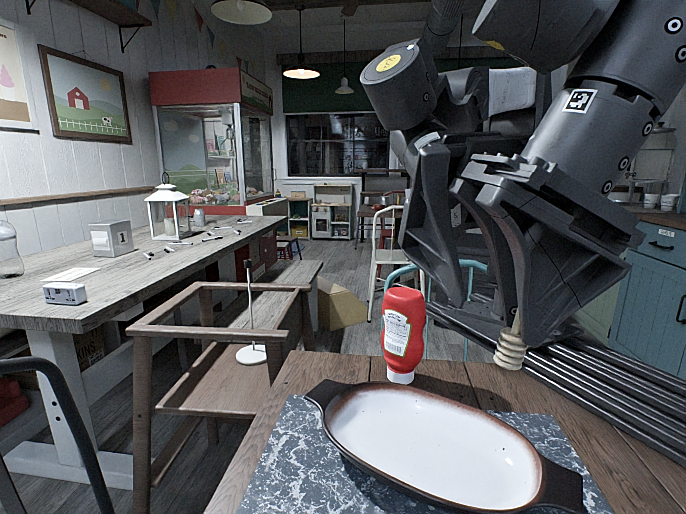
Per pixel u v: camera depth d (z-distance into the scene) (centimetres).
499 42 20.6
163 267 126.4
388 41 489.6
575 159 19.8
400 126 33.8
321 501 37.7
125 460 127.6
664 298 166.9
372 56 487.0
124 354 147.8
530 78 50.7
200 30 338.7
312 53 496.0
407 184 502.1
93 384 132.0
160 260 136.1
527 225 21.0
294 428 48.3
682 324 155.0
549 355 64.7
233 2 248.6
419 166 27.1
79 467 124.3
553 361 63.5
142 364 86.9
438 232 27.6
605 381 56.0
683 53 18.0
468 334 73.2
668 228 164.9
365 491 38.8
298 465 42.3
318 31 496.5
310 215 541.4
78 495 121.1
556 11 18.0
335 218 558.9
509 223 19.8
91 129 218.9
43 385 116.8
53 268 125.3
